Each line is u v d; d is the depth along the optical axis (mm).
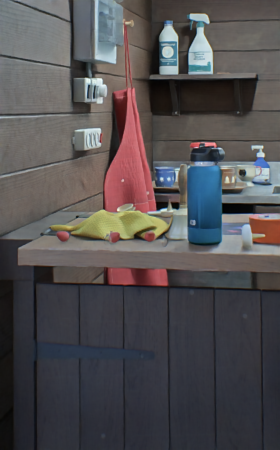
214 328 1849
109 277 3027
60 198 2466
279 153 3923
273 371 1824
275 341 1823
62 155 2490
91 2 2602
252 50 3949
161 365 1867
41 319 1916
